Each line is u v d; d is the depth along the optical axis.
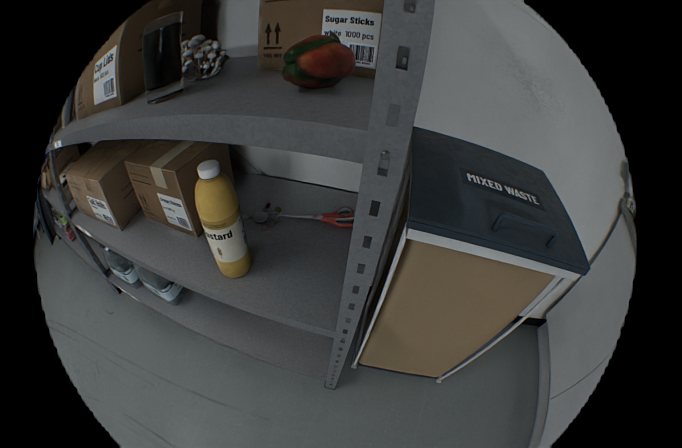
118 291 1.043
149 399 0.720
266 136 0.242
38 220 1.106
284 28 0.335
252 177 0.841
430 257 0.462
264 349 0.851
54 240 1.172
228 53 0.584
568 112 0.426
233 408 0.791
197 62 0.334
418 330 0.657
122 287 0.927
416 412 0.826
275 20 0.325
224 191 0.421
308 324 0.510
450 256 0.450
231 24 0.512
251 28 0.521
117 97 0.309
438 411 0.822
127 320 0.952
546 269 0.358
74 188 0.570
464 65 0.480
